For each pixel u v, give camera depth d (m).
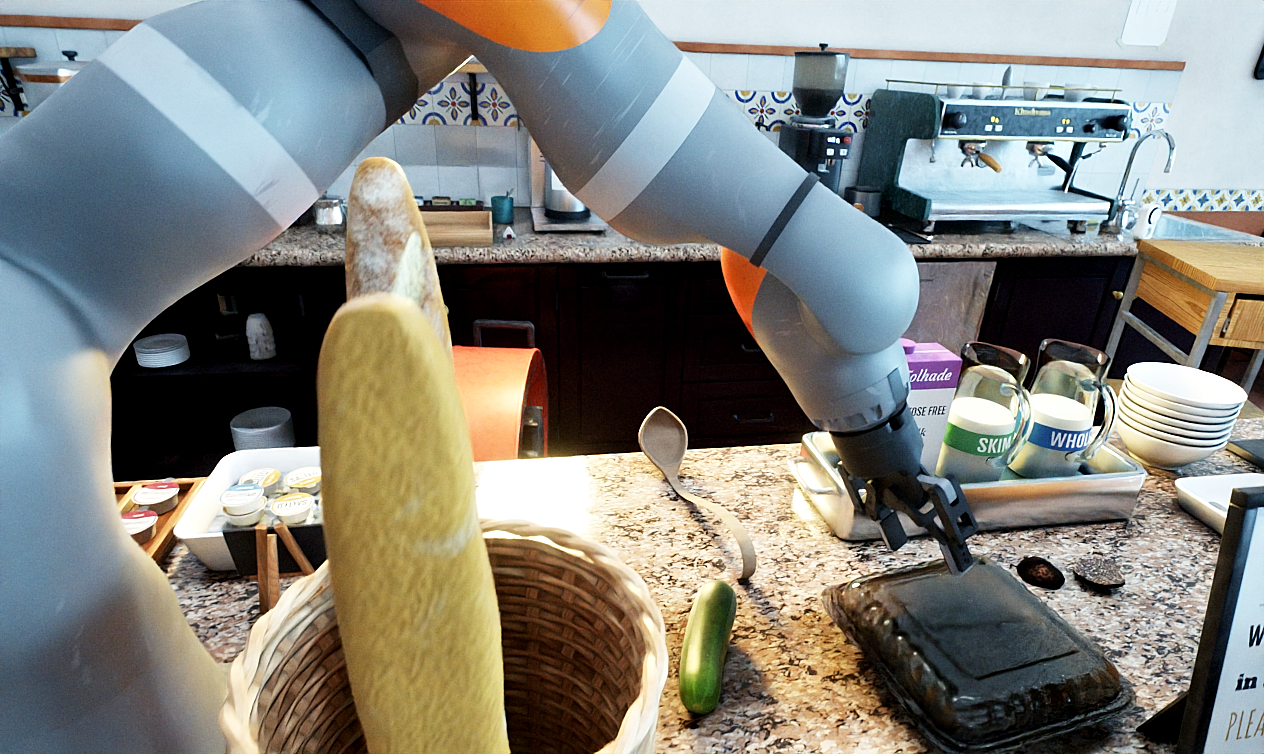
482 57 0.475
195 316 2.768
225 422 2.783
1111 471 1.006
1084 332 2.748
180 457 2.539
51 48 2.364
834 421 0.618
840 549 0.900
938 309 2.597
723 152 0.514
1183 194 3.317
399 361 0.183
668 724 0.656
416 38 0.497
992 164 2.473
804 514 0.967
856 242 0.523
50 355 0.387
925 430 0.922
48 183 0.402
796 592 0.825
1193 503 0.982
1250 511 0.476
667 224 0.533
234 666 0.377
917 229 2.679
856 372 0.588
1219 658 0.503
